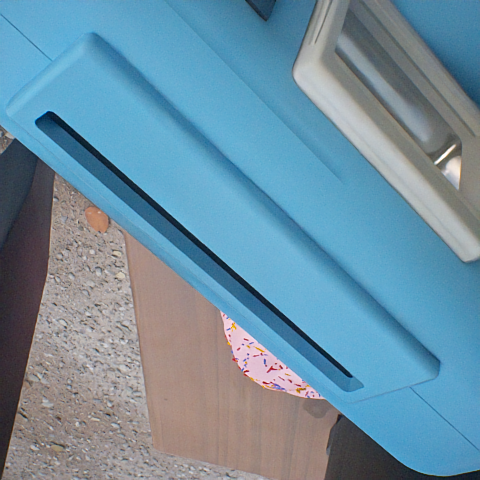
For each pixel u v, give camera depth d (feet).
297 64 0.293
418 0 0.350
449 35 0.360
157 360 1.115
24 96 0.286
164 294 1.005
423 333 0.338
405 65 0.360
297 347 0.353
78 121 0.287
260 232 0.305
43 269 0.366
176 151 0.286
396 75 0.364
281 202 0.303
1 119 0.311
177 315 1.029
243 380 1.098
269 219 0.300
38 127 0.294
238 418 1.172
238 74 0.280
